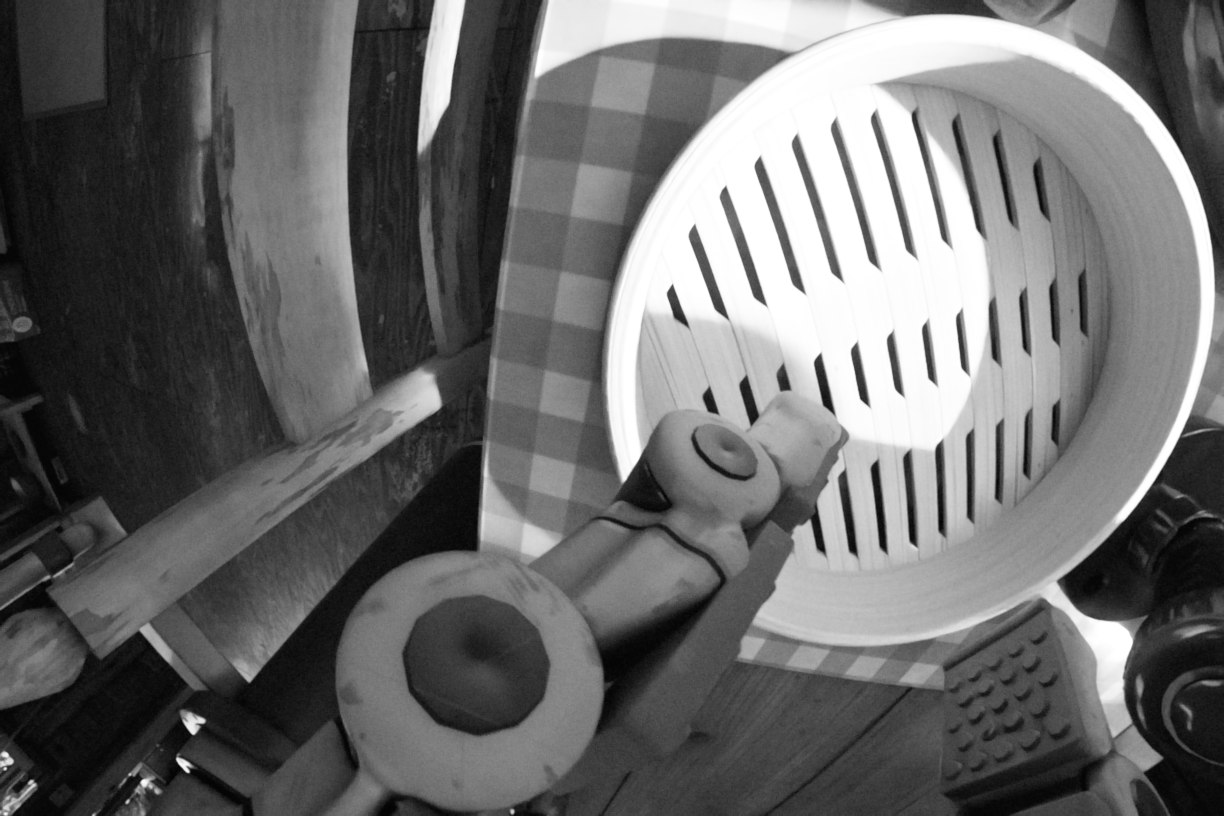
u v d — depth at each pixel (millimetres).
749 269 189
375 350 1104
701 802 405
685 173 122
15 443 1698
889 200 150
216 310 1155
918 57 104
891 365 193
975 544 197
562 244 199
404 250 979
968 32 86
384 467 1260
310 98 132
